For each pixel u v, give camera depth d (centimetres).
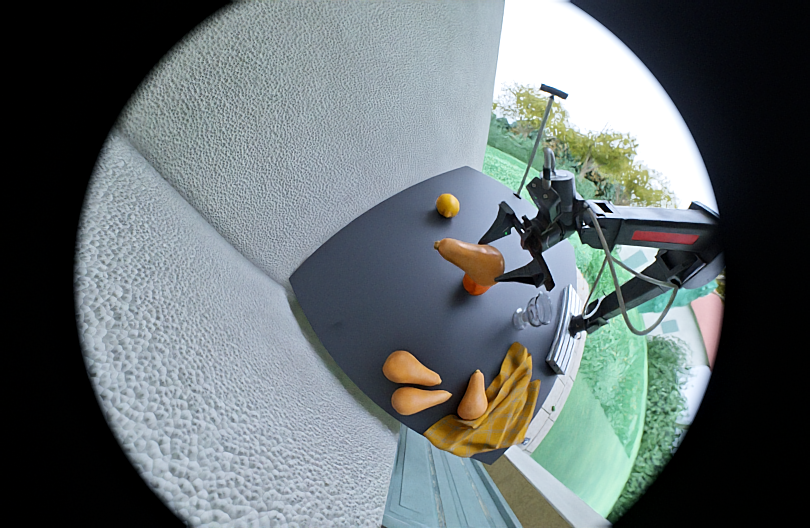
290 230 35.4
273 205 24.9
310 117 12.4
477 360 26.2
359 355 29.2
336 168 32.4
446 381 25.1
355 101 14.5
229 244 17.3
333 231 50.4
